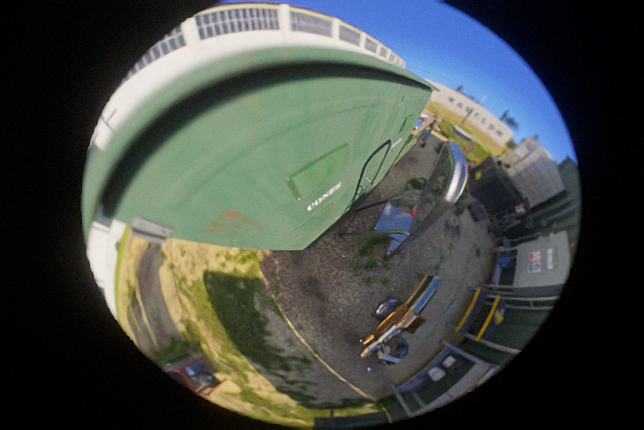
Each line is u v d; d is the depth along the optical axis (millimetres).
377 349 480
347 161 383
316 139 211
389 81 180
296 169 238
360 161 468
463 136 2201
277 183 226
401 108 339
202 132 70
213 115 67
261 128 118
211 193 126
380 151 564
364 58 77
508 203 959
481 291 649
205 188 114
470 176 1940
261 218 265
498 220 1205
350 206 1169
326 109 161
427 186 550
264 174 184
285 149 178
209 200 129
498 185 1055
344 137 267
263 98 91
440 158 377
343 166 375
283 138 159
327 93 137
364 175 684
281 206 296
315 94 128
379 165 789
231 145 106
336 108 172
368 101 203
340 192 578
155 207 59
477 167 1759
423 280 850
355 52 65
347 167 421
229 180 139
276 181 220
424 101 448
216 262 1103
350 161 400
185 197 92
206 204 128
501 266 738
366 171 651
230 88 58
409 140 1134
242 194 175
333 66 98
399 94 252
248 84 66
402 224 799
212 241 175
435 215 313
